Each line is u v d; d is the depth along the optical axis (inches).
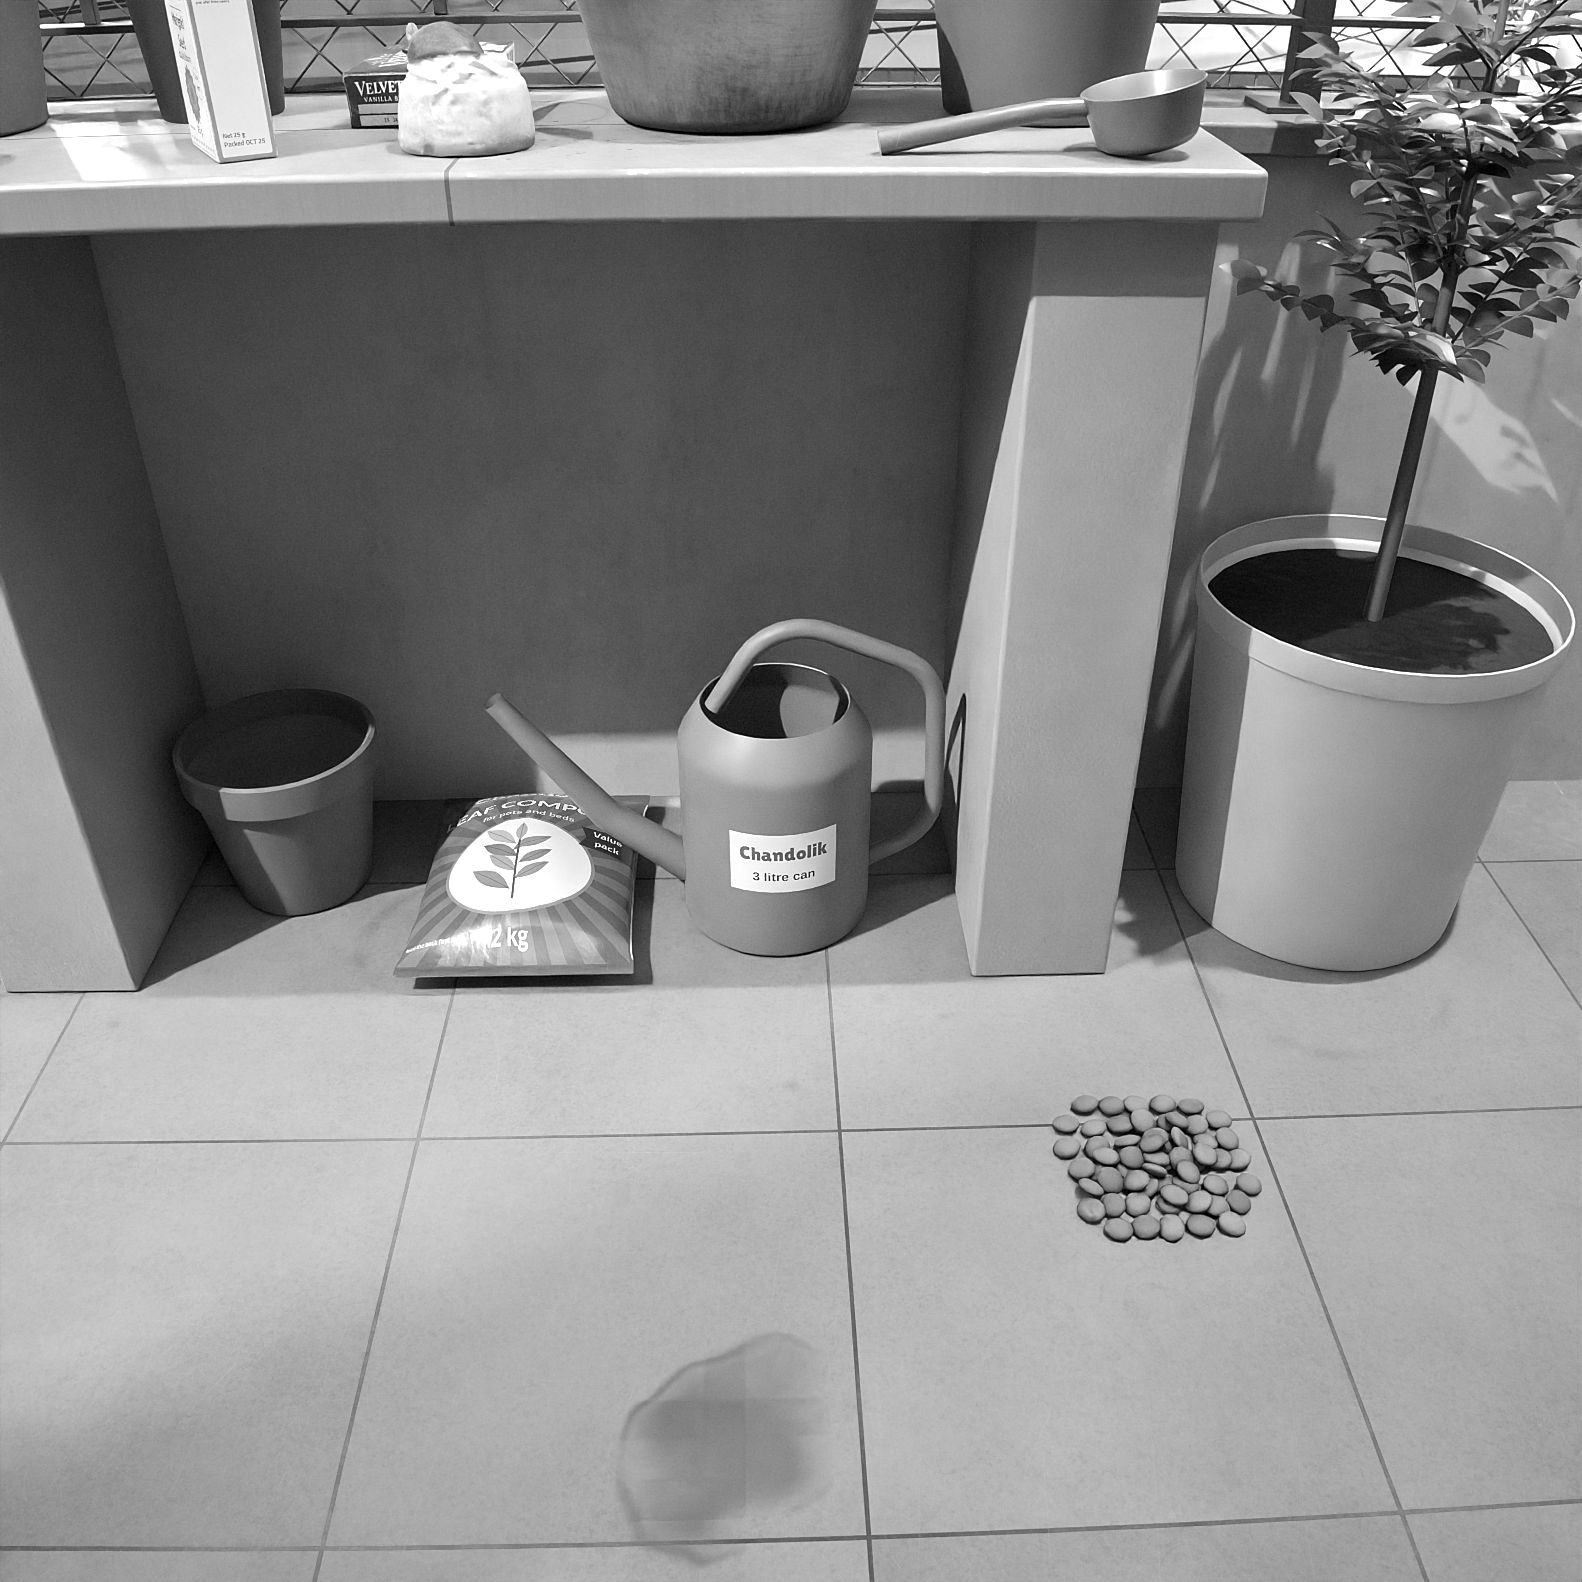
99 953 44.22
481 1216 38.01
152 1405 33.24
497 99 31.85
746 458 47.09
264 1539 30.61
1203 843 46.96
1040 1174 39.25
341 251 42.95
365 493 47.30
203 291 43.44
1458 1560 30.20
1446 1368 34.13
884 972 46.14
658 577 49.38
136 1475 31.77
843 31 33.54
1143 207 31.76
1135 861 51.05
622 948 45.56
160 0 34.63
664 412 46.13
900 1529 30.95
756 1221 37.93
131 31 40.95
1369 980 45.80
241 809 44.68
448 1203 38.36
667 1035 43.74
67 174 31.35
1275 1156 39.74
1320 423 47.00
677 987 45.53
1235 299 44.65
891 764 53.97
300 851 46.48
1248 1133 40.45
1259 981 45.77
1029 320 34.36
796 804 43.35
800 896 45.34
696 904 47.17
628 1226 37.77
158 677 47.13
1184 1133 40.47
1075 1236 37.51
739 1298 35.92
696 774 43.97
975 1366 34.32
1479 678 39.07
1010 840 42.91
